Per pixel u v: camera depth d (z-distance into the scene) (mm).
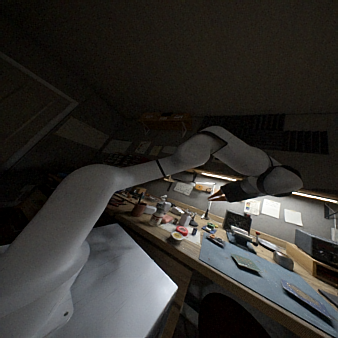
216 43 709
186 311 658
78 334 126
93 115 1650
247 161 215
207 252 379
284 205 752
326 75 716
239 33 639
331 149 818
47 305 118
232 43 688
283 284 309
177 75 995
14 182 1188
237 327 371
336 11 493
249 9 550
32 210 744
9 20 915
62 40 967
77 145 1586
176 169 296
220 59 788
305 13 518
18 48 985
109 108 1821
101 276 196
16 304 101
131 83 1237
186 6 594
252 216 780
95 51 984
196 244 415
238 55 738
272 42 638
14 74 1006
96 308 152
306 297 283
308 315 243
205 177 1035
